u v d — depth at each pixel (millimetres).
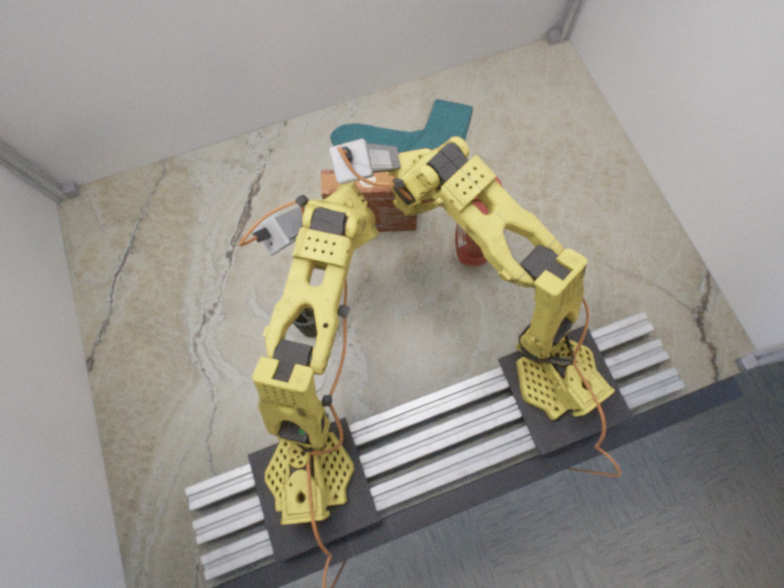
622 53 756
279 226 523
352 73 785
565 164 798
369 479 657
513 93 841
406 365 702
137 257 757
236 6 610
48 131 678
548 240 467
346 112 833
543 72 853
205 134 792
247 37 656
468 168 451
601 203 776
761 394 1537
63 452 596
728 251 690
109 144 739
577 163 798
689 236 754
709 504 1444
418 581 1391
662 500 1448
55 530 539
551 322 481
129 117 706
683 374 694
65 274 738
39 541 512
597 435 673
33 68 589
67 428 618
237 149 813
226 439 674
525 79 849
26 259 658
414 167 481
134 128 728
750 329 701
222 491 626
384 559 1409
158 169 803
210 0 591
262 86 743
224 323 724
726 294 722
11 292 606
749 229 643
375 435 644
